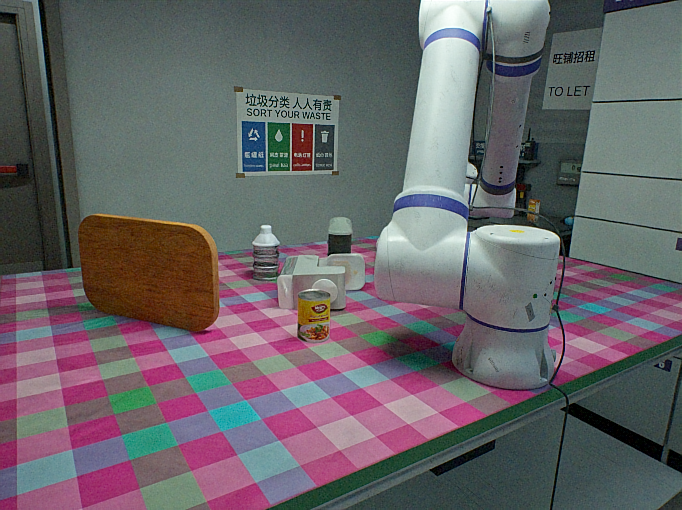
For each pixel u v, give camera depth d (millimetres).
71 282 1451
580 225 2225
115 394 852
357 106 2756
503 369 907
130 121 2107
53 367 940
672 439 2006
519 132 1305
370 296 1412
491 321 917
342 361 1003
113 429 753
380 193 2989
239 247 2530
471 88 1061
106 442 722
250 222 2534
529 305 890
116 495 619
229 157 2394
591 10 2630
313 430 767
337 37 2589
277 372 948
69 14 1901
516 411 870
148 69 2103
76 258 2083
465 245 922
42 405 811
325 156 2706
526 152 2856
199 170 2324
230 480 652
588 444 1823
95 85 2003
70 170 1999
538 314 901
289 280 1267
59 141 1955
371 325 1197
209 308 1093
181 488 634
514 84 1191
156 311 1155
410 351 1060
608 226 2121
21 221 3652
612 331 1208
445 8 1099
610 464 1714
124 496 617
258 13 2321
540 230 952
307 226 2739
